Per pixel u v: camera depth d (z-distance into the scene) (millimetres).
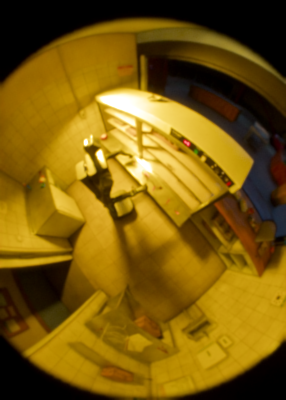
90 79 674
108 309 1293
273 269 654
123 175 2271
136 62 659
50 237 1386
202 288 1624
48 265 1697
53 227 1319
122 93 886
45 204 1155
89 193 2164
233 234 1467
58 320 929
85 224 1984
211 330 673
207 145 579
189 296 1589
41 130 854
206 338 587
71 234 1911
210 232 1813
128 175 2270
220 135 629
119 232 1950
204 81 6217
